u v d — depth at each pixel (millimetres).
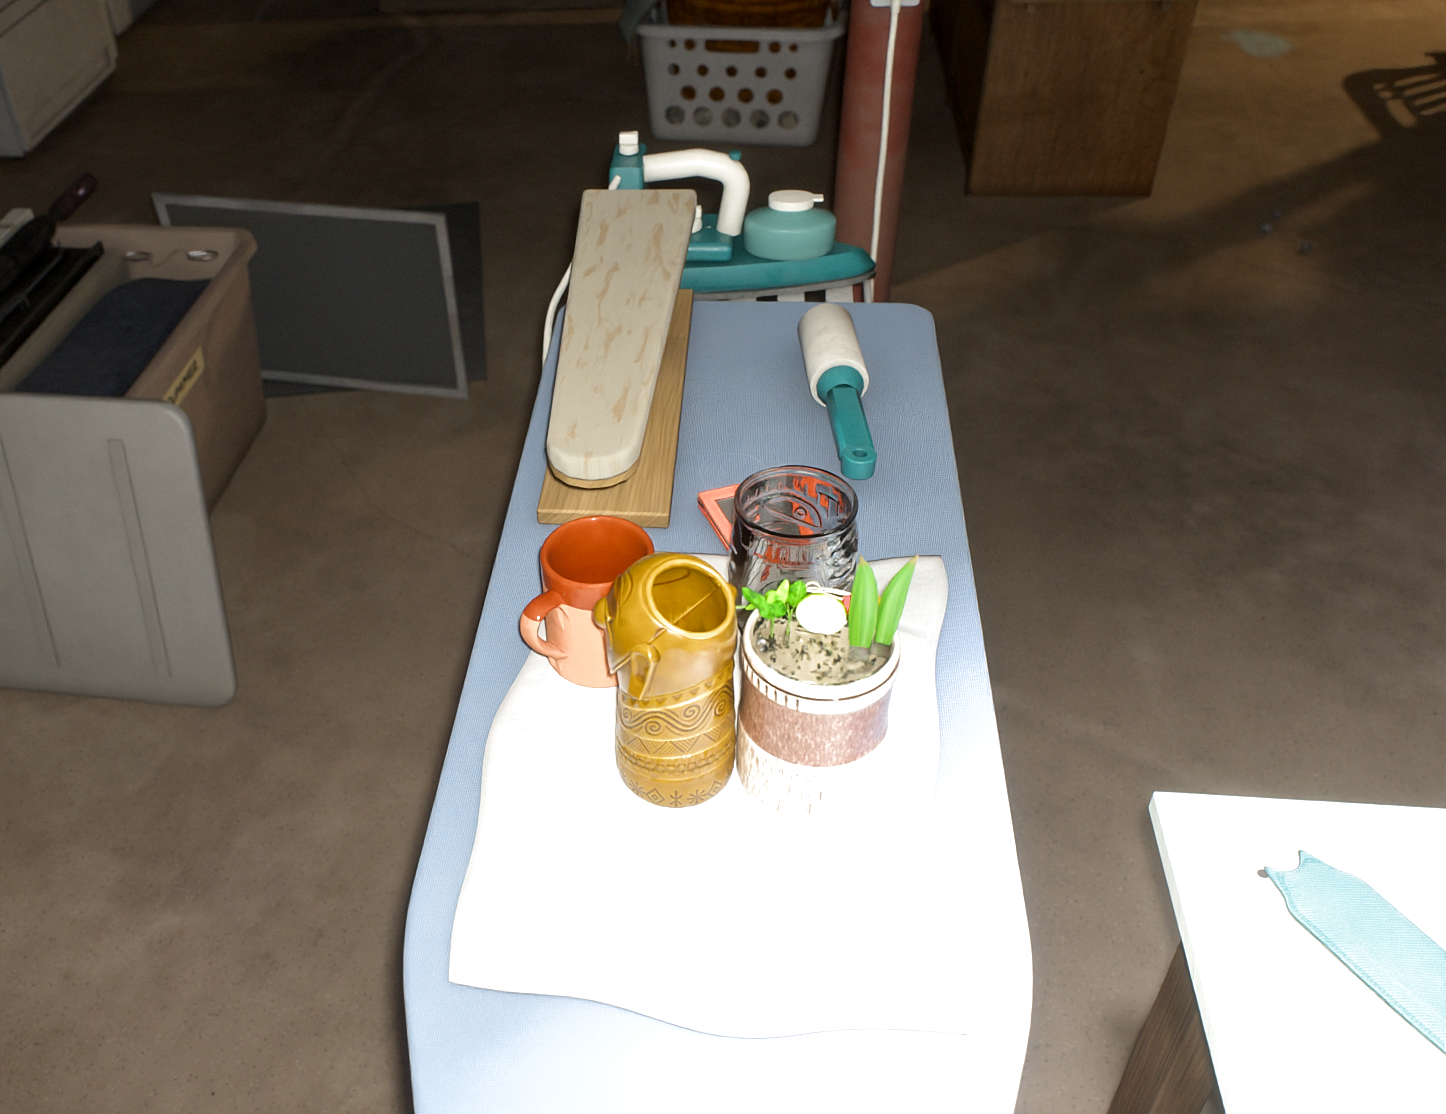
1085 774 2059
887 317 1351
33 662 2298
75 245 2792
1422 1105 817
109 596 2191
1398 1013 862
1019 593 2374
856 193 1806
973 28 3579
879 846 859
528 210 3637
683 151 1380
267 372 3026
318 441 2867
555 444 1014
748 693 840
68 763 2208
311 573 2537
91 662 2273
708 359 1312
